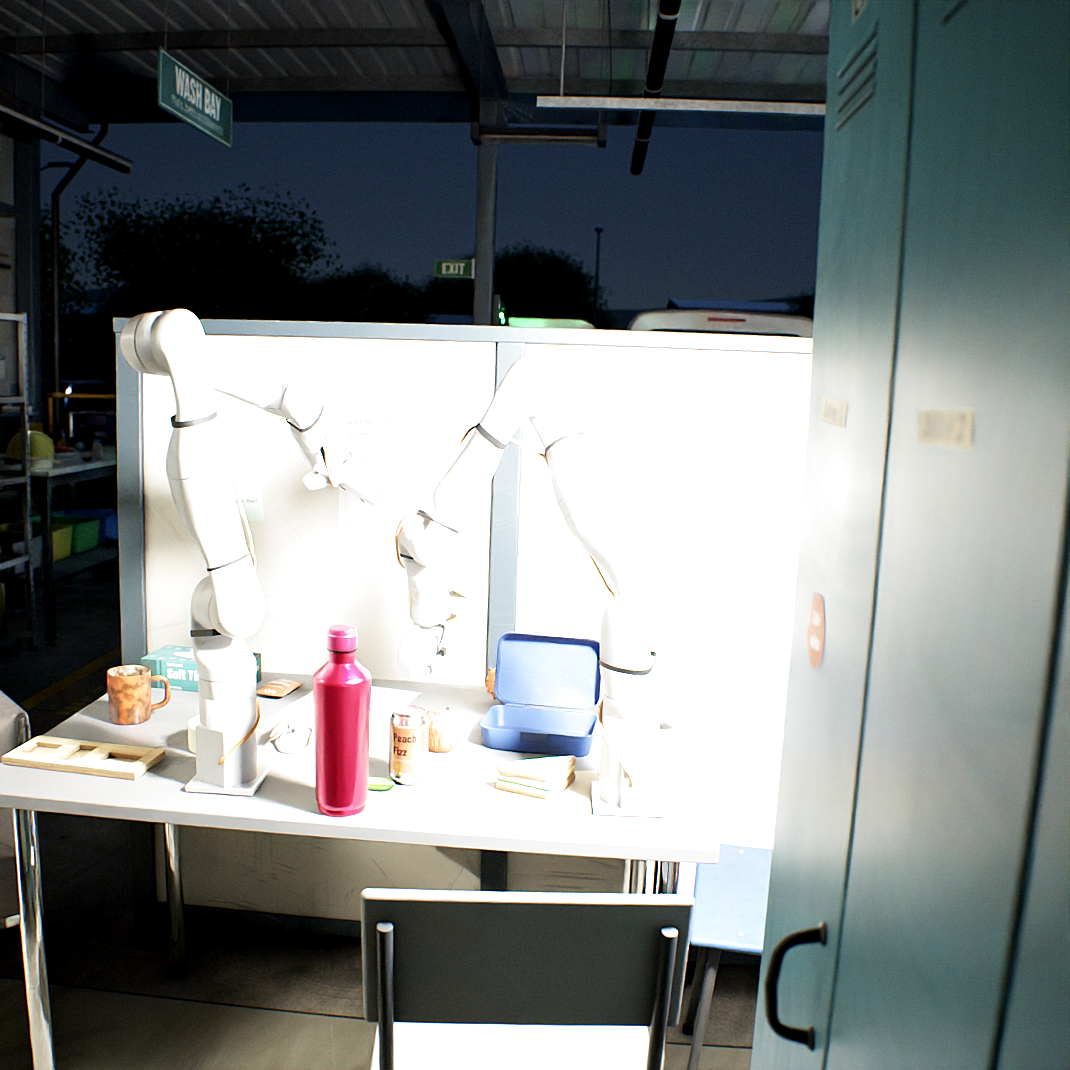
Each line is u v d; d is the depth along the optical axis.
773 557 2.245
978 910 0.526
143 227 16.953
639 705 1.585
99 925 2.542
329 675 1.532
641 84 9.424
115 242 17.099
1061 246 0.466
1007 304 0.529
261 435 2.298
